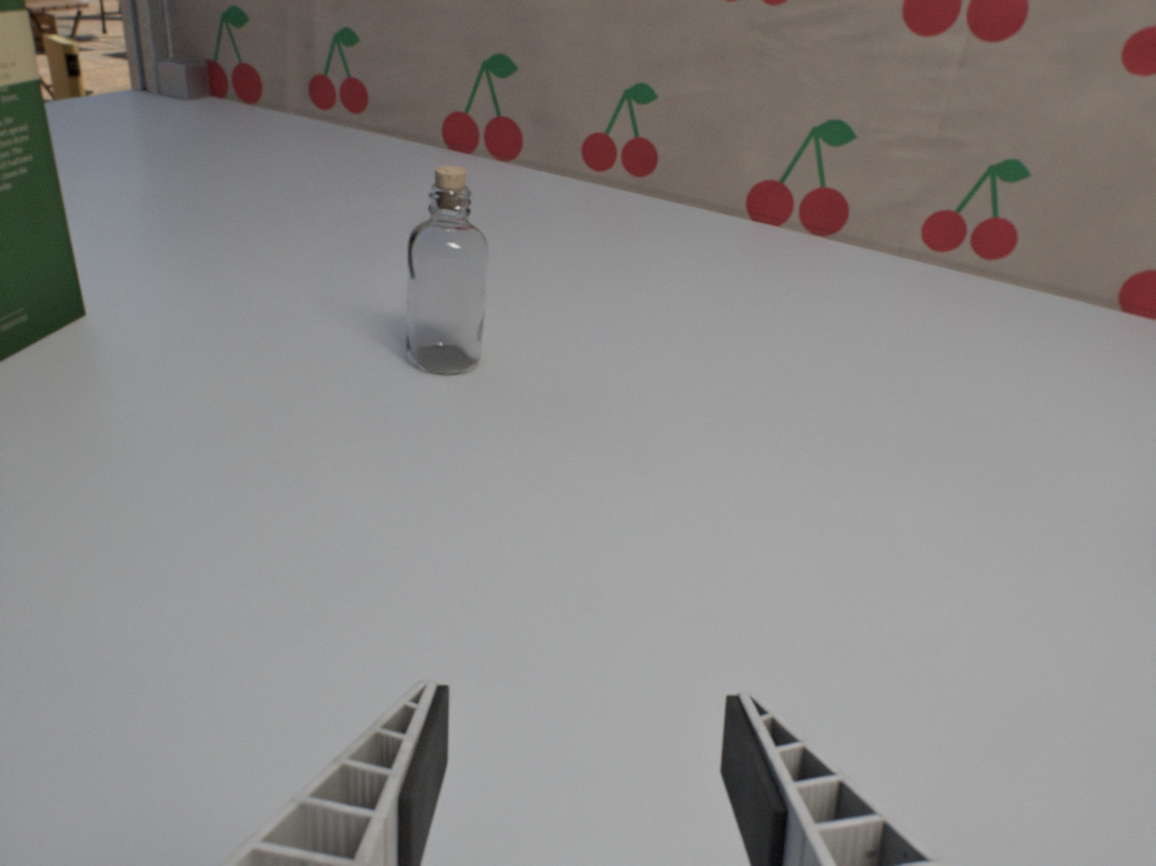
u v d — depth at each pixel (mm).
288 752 227
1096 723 272
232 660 251
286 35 821
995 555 346
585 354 460
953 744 258
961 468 405
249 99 873
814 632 294
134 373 386
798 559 328
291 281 496
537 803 223
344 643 263
